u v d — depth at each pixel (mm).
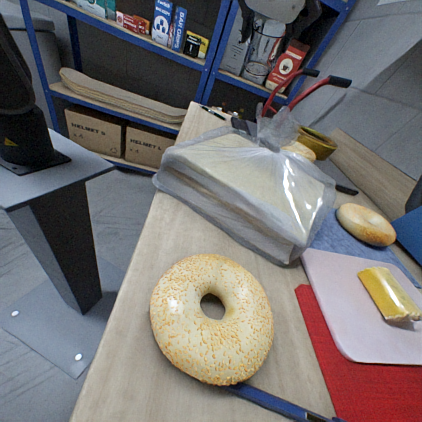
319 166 557
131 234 1213
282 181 271
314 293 235
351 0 868
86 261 567
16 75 207
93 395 123
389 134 581
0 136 251
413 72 573
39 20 1071
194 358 122
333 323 207
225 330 138
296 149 477
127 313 159
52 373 699
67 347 746
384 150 581
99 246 1088
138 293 173
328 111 867
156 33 999
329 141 630
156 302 142
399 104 581
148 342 150
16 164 284
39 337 742
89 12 940
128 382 132
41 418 627
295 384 163
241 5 361
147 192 1540
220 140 330
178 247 224
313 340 194
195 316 137
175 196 287
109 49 1311
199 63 1037
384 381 189
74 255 494
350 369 186
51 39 1177
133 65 1372
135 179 1606
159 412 127
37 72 1139
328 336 202
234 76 1091
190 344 124
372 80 696
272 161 284
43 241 392
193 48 1047
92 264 612
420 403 185
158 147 1464
